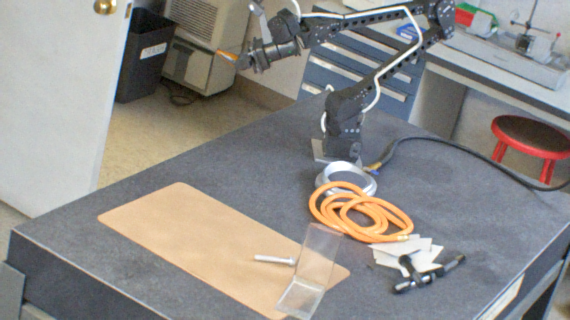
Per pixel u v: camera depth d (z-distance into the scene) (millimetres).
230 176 3131
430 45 3370
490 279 2966
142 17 5966
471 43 4920
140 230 2758
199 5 5891
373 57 5011
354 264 2867
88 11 4177
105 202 2840
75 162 4381
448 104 5419
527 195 3499
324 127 3584
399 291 2783
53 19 4272
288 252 2838
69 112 4337
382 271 2869
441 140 3698
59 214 2734
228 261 2731
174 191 2974
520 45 4892
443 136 5558
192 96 6084
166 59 6075
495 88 4733
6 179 4598
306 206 3083
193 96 6087
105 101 4233
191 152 3204
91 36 4196
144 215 2827
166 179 3026
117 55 4171
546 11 5330
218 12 5851
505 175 3595
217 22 5868
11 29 4395
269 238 2877
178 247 2732
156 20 5930
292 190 3147
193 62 5997
